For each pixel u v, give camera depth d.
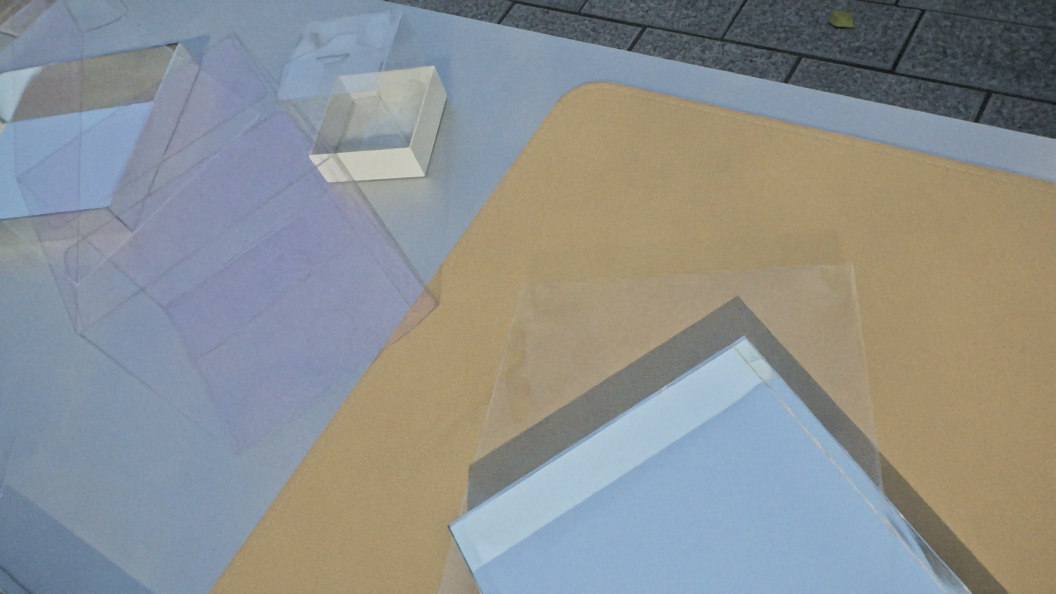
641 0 1.258
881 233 0.343
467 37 0.480
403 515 0.331
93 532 0.368
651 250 0.367
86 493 0.380
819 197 0.360
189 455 0.377
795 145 0.377
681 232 0.368
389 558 0.323
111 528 0.367
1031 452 0.285
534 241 0.386
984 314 0.314
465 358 0.362
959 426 0.296
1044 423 0.289
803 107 0.392
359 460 0.349
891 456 0.296
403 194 0.428
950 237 0.334
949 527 0.279
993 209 0.336
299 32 0.524
